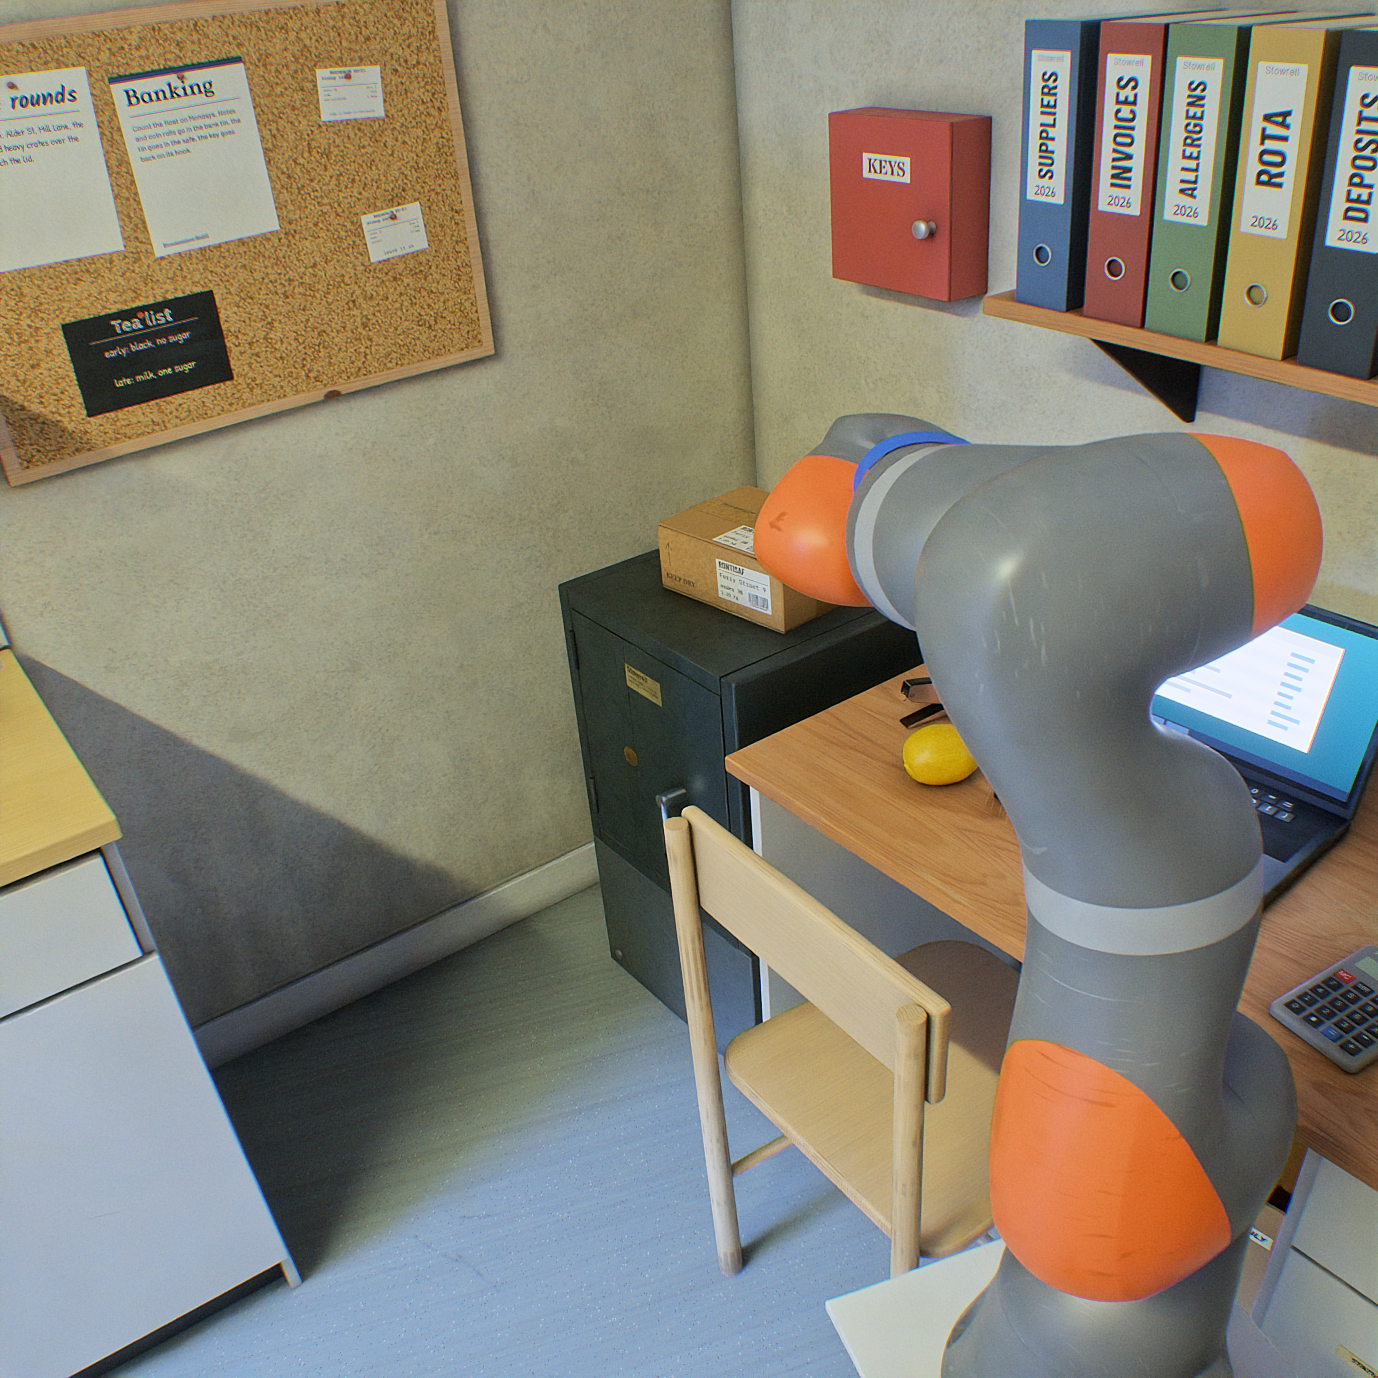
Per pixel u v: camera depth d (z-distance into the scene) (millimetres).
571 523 2207
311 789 2110
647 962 2258
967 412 1928
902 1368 1066
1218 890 691
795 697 1759
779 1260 1808
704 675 1727
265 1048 2237
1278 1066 814
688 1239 1849
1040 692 632
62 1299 1546
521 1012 2281
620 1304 1762
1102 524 610
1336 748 1415
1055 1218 754
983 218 1741
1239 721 1497
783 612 1768
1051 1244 761
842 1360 1665
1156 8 1429
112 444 1680
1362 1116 1081
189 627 1871
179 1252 1630
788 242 2094
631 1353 1695
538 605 2236
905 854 1449
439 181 1801
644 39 1915
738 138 2088
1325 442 1480
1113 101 1244
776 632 1794
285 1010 2242
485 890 2427
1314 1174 1130
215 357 1716
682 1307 1752
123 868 1390
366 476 1945
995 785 703
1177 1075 721
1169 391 1556
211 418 1748
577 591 1947
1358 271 1117
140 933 1434
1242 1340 1059
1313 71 1075
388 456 1954
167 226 1608
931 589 651
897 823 1499
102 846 1364
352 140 1704
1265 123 1131
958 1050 1548
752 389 2323
